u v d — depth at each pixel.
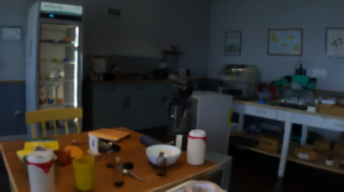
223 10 5.413
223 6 5.405
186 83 1.243
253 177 2.538
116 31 4.166
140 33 4.496
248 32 4.975
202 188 0.801
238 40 5.162
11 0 2.970
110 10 4.001
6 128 3.126
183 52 5.266
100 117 3.529
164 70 4.420
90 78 3.551
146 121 4.095
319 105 2.266
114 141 1.288
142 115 4.027
